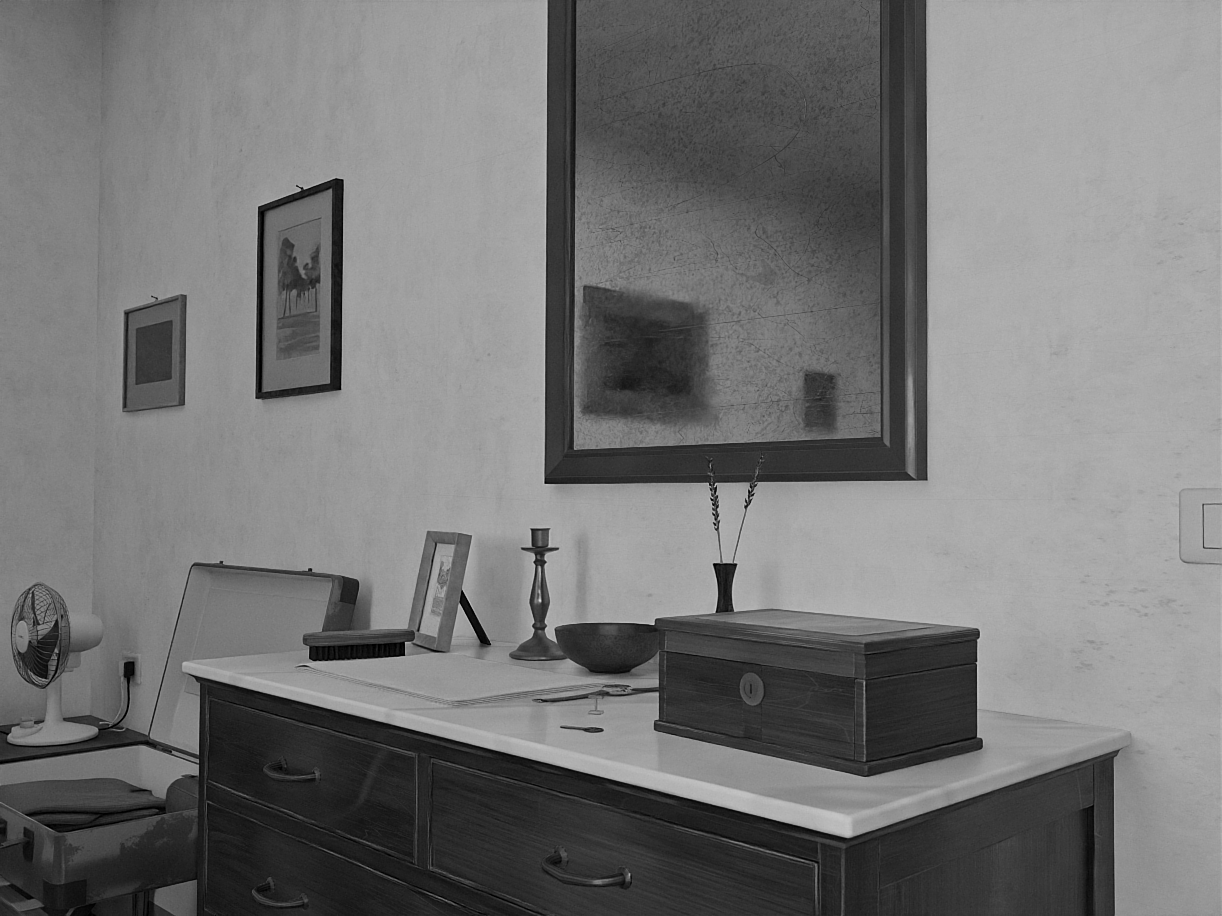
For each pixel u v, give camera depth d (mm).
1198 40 1249
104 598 3357
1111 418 1306
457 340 2179
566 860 1181
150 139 3201
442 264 2219
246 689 1651
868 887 968
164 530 3078
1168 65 1271
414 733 1365
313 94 2578
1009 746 1187
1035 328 1372
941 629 1157
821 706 1092
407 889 1381
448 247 2206
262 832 1633
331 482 2486
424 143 2270
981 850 1107
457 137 2194
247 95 2801
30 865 2001
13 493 3281
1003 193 1405
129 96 3312
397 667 1684
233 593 2650
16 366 3292
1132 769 1281
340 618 2304
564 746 1177
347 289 2459
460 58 2193
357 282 2431
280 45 2690
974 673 1169
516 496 2046
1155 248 1276
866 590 1530
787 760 1118
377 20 2400
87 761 2556
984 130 1425
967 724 1160
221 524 2845
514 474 2051
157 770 2578
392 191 2346
